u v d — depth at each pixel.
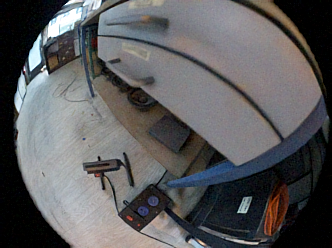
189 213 0.484
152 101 0.604
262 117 0.070
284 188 0.140
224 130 0.109
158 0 0.052
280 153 0.069
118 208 0.401
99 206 0.357
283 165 0.242
